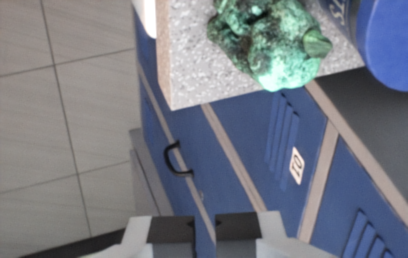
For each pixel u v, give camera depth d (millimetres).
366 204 530
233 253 114
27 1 1366
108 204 2007
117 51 1565
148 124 1577
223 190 999
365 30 375
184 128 1175
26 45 1450
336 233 606
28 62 1487
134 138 1765
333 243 619
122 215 2078
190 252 114
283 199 732
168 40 437
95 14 1459
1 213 1848
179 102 484
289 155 676
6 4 1352
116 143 1810
